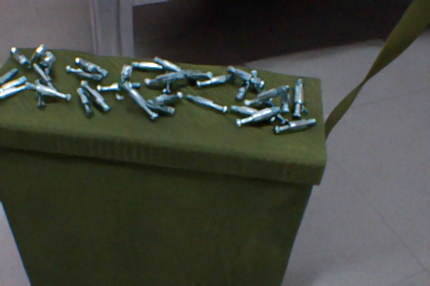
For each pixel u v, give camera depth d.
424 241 0.612
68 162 0.352
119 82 0.339
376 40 0.971
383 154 0.726
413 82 0.869
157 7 1.024
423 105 0.820
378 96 0.831
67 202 0.380
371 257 0.592
